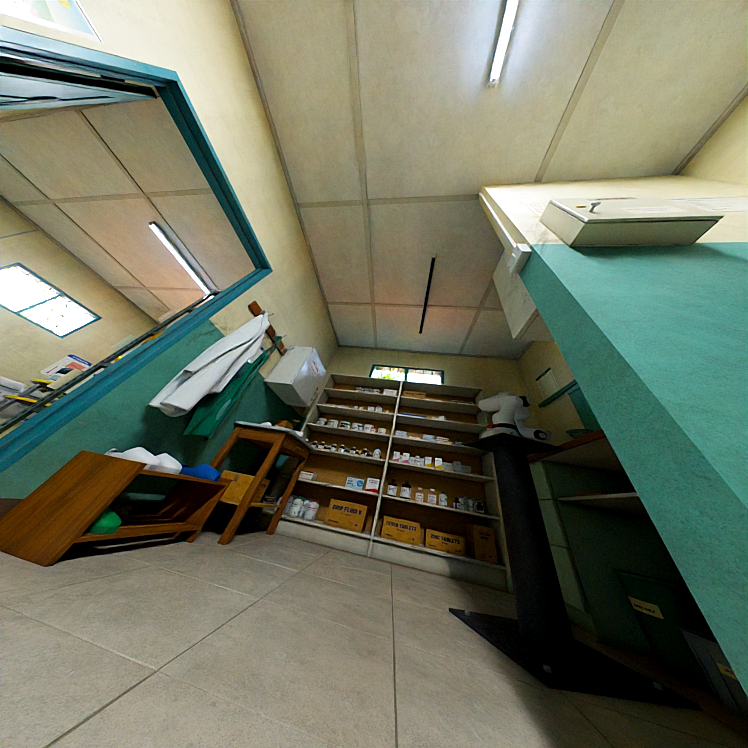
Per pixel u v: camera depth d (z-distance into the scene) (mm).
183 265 2746
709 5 1003
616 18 1058
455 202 1784
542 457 1377
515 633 808
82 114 1719
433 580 1328
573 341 442
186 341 1238
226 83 1234
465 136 1472
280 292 1985
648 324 383
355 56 1277
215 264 2737
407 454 2124
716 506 214
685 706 597
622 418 319
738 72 1123
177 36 991
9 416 2307
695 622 777
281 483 2064
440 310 2727
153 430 1144
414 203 1838
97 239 2731
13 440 765
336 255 2353
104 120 1735
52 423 812
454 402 2464
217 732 316
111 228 2561
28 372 2817
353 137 1570
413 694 454
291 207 1952
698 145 1319
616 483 1313
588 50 1144
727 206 849
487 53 1201
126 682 359
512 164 1544
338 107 1462
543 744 403
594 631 939
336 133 1568
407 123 1468
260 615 616
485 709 454
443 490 2065
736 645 189
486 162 1558
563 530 1178
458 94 1333
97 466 838
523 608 809
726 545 204
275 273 1880
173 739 297
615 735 457
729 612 196
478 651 663
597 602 988
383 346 3532
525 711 471
